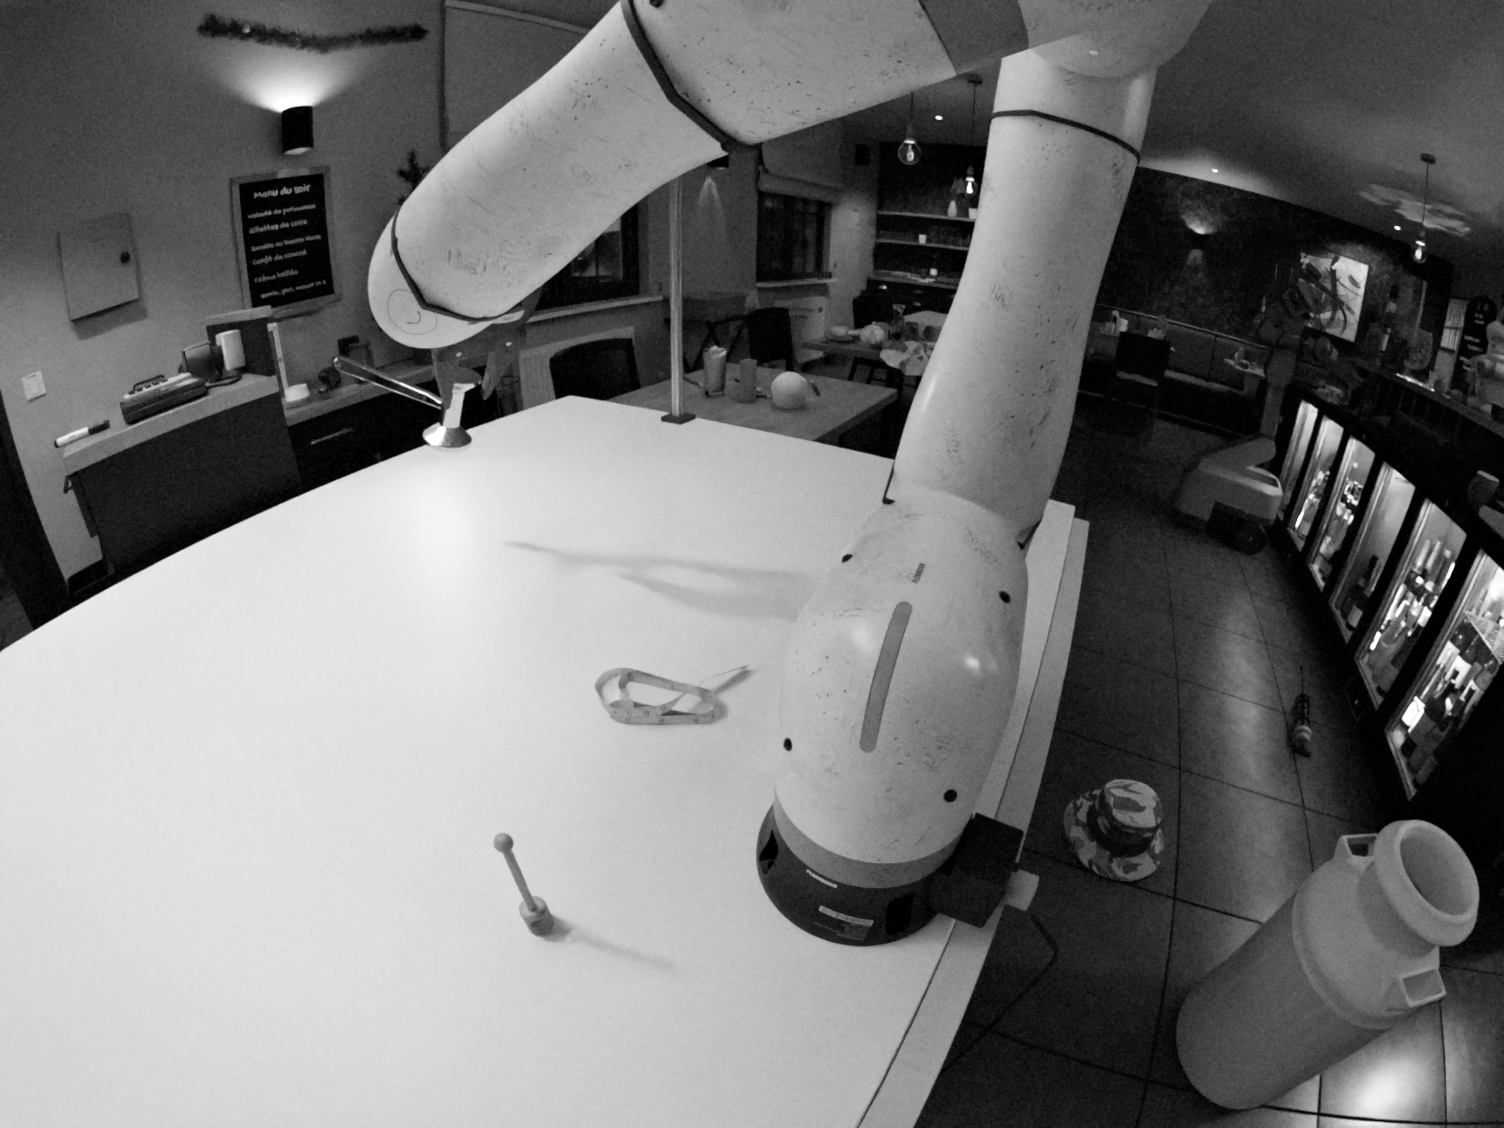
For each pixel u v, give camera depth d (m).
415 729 0.520
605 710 0.564
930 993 0.329
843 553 0.381
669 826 0.451
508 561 0.806
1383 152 1.737
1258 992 0.616
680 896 0.396
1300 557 2.334
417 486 1.041
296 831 0.396
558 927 0.365
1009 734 0.540
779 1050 0.296
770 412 1.669
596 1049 0.290
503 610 0.703
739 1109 0.262
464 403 2.286
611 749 0.520
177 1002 0.234
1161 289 4.925
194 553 0.799
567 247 0.301
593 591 0.747
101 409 0.927
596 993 0.324
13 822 0.286
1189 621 2.091
